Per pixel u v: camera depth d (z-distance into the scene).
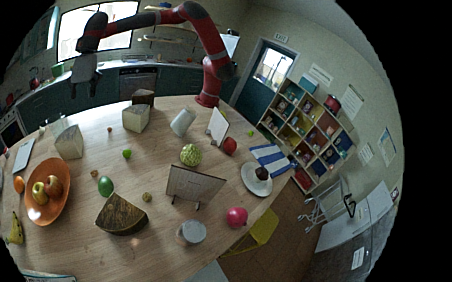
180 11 0.305
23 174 0.201
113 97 1.605
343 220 0.976
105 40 2.259
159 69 1.692
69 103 1.147
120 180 0.406
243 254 1.094
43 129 0.367
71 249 0.193
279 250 1.164
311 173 1.808
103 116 0.582
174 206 0.407
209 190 0.371
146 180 0.438
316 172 1.880
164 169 0.488
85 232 0.252
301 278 0.838
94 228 0.274
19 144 0.235
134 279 0.221
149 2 0.910
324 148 1.477
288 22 1.098
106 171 0.407
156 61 1.649
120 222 0.243
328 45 0.738
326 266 0.608
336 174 1.486
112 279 0.195
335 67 0.886
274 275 0.922
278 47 1.776
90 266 0.191
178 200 0.425
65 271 0.128
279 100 2.165
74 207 0.282
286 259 1.076
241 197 0.498
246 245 1.171
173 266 0.281
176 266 0.283
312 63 1.267
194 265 0.296
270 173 0.624
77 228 0.247
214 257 0.324
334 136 1.281
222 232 0.386
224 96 3.058
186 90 2.322
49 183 0.232
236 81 2.812
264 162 0.670
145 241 0.308
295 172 2.182
